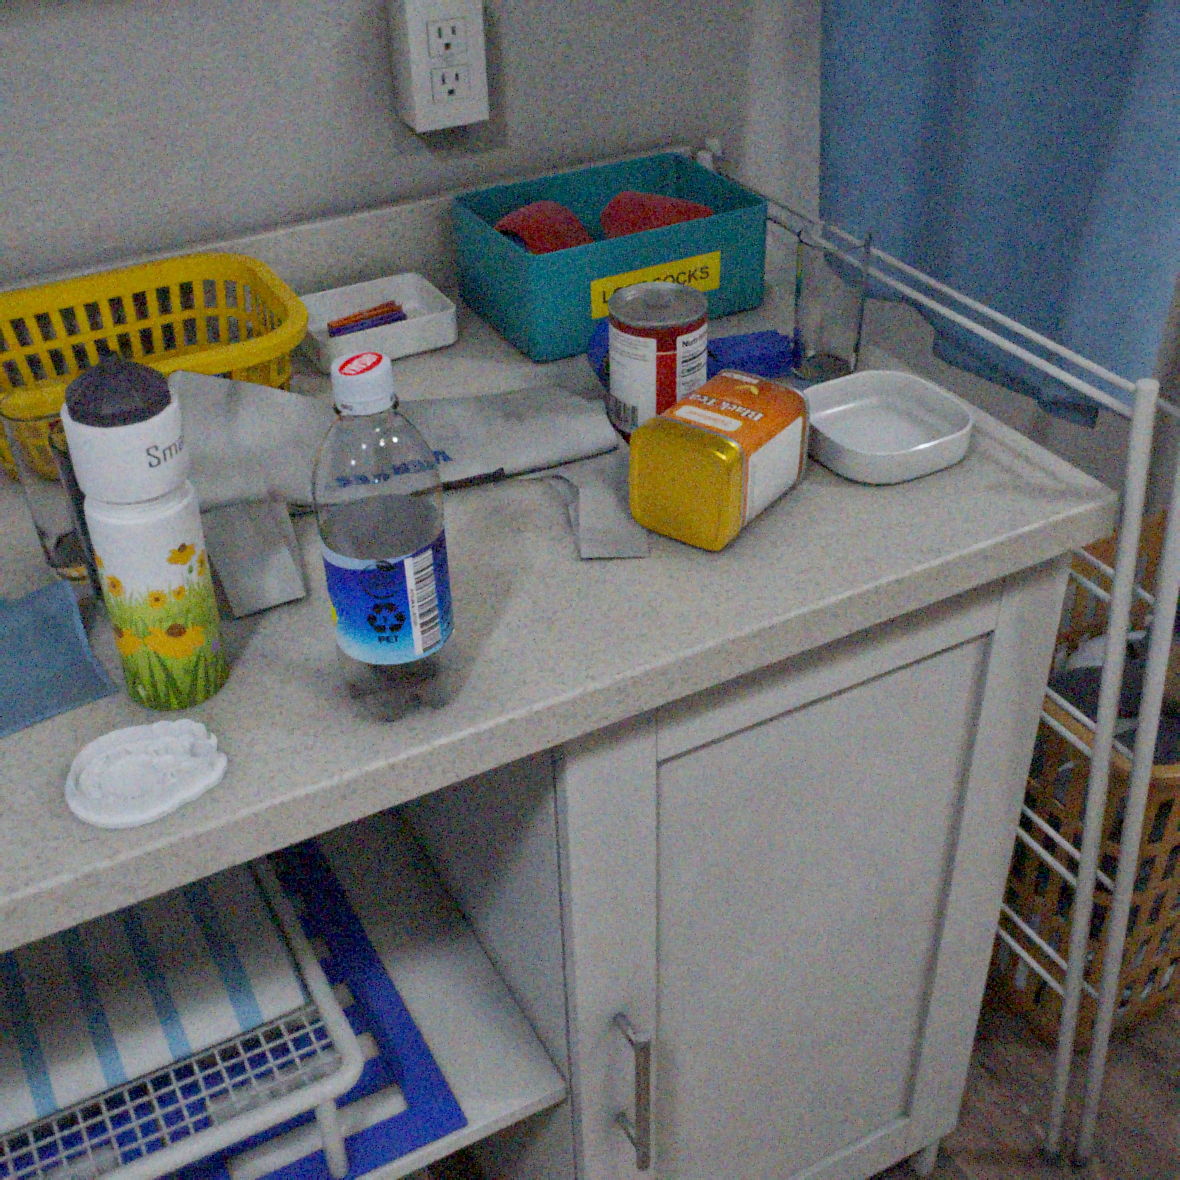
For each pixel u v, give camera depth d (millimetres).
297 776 815
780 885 1151
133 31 1141
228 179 1238
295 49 1210
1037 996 1799
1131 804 1234
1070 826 1542
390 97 1271
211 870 801
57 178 1169
